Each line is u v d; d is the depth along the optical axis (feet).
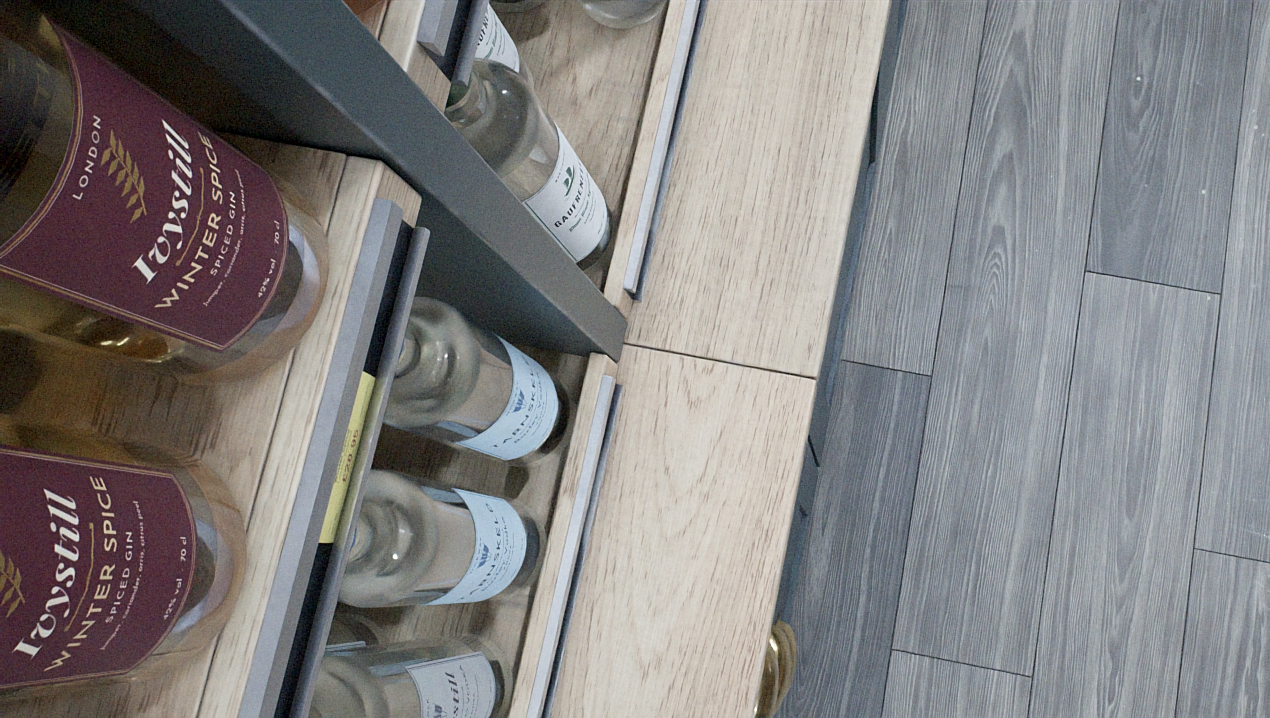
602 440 2.704
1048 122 5.944
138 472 1.195
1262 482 5.593
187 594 1.237
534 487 2.790
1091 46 6.005
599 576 2.747
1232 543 5.549
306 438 1.392
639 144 2.782
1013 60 6.009
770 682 3.087
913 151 5.946
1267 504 5.574
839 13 2.967
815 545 5.625
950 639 5.524
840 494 5.662
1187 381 5.690
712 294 2.854
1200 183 5.858
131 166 1.020
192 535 1.242
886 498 5.650
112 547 1.105
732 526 2.755
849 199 2.883
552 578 2.614
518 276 2.024
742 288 2.854
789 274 2.855
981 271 5.825
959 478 5.653
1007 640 5.513
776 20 2.971
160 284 1.114
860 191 5.056
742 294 2.851
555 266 2.181
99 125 0.977
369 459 1.511
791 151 2.909
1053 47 6.012
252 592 1.363
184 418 1.402
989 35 6.037
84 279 1.028
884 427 5.710
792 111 2.927
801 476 4.084
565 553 2.625
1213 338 5.721
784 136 2.916
